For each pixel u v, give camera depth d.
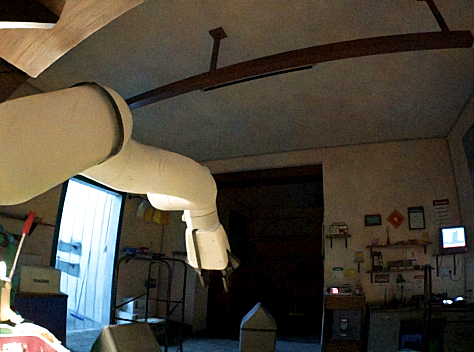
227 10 1.704
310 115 3.068
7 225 2.165
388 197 3.284
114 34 1.896
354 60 2.084
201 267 0.605
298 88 2.583
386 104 2.652
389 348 2.267
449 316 2.087
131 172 0.360
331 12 1.631
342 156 3.731
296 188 6.172
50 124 0.182
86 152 0.221
